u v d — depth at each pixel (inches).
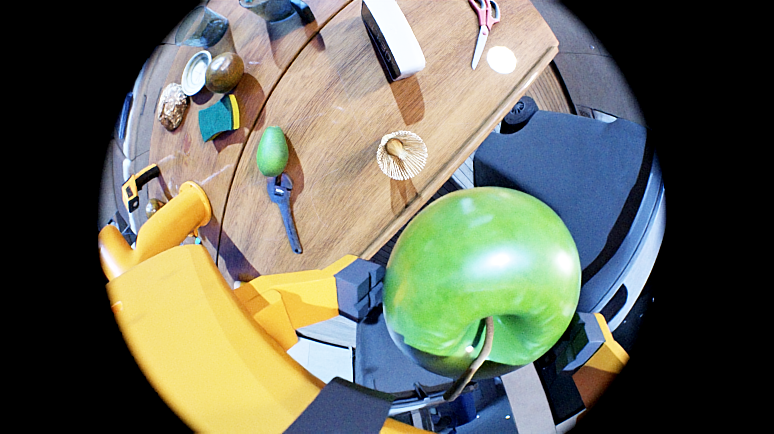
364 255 16.85
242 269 17.22
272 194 12.55
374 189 14.08
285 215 13.85
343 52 8.34
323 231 15.63
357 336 58.96
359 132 11.60
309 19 6.09
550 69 25.91
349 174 13.18
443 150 12.90
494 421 49.98
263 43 6.70
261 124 10.09
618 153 8.06
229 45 5.79
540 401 19.59
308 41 7.58
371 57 8.77
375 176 13.51
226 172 11.35
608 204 9.97
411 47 6.73
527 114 27.59
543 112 22.73
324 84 9.45
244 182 12.14
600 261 9.79
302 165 12.30
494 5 5.29
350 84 9.70
